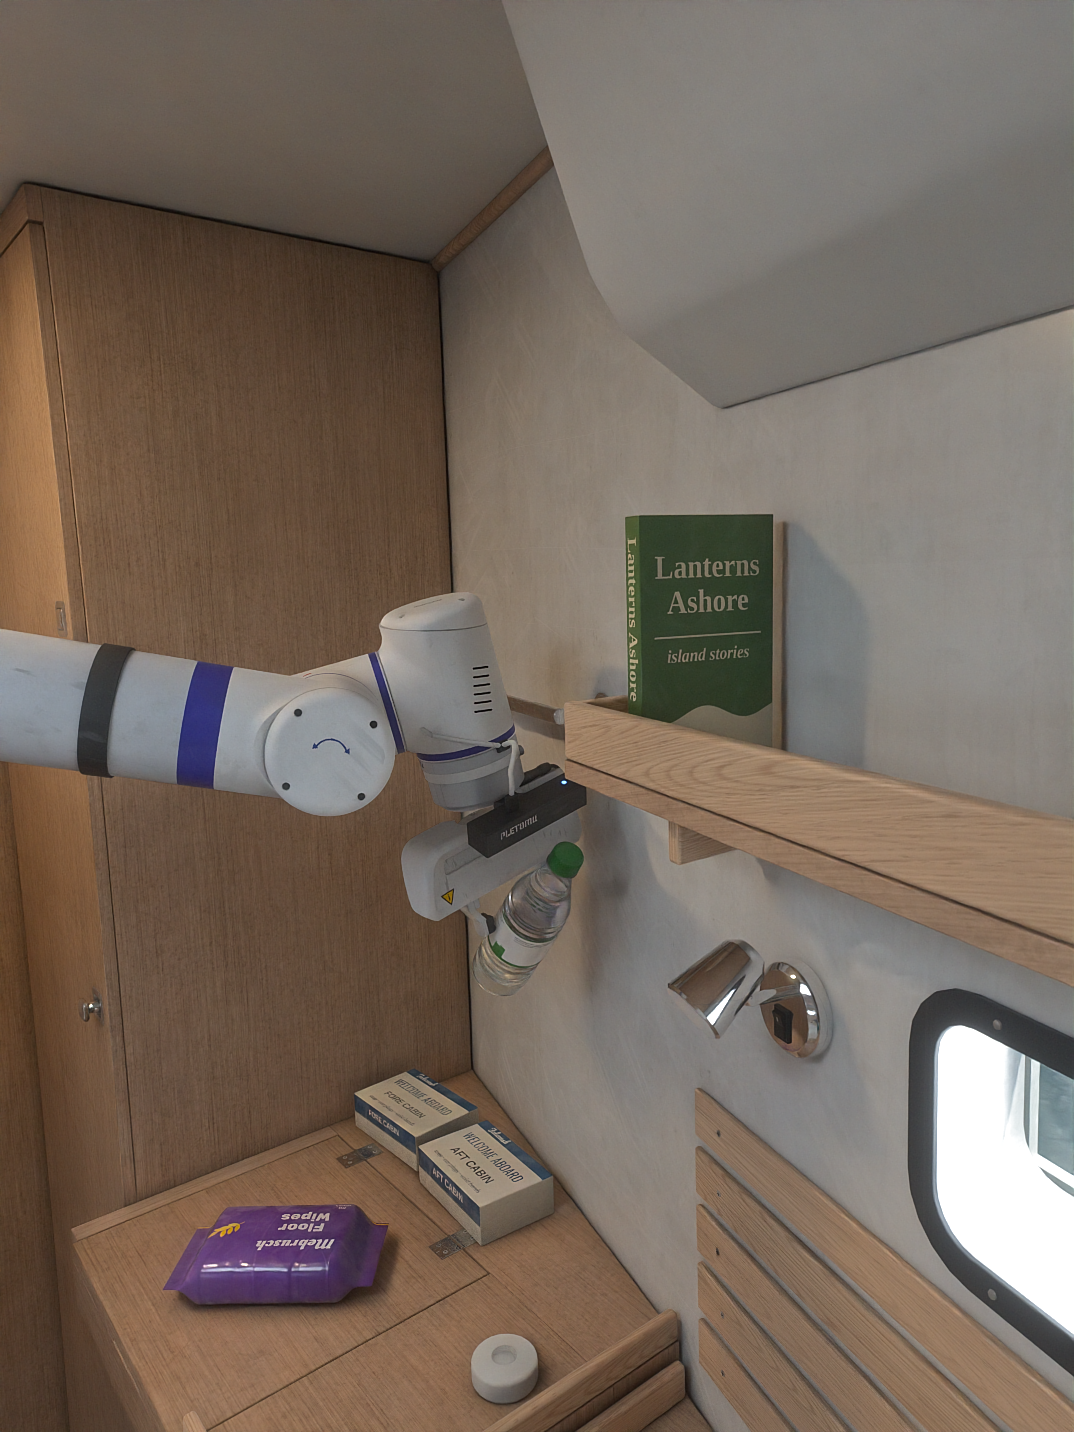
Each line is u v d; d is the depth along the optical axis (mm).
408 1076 1429
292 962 1345
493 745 950
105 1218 1218
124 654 764
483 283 1241
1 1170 1587
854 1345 740
